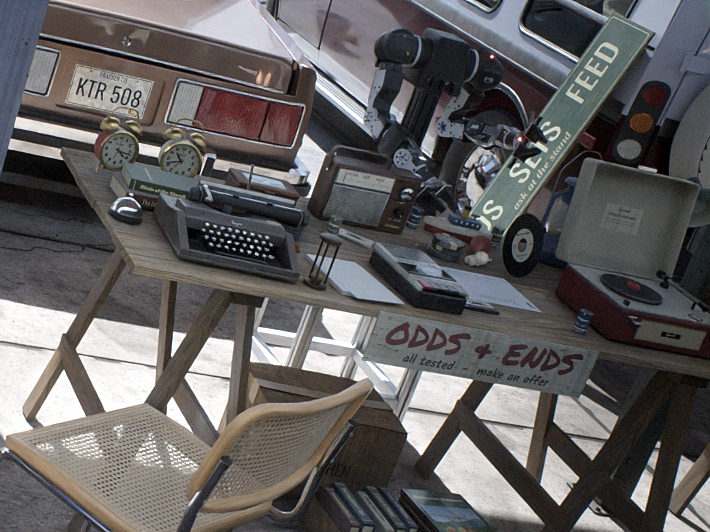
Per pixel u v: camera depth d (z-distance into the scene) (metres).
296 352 4.629
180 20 5.670
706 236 4.563
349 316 5.832
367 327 5.099
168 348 4.247
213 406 4.696
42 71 5.467
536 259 4.041
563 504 4.088
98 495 3.020
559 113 6.159
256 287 3.460
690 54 5.833
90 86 5.564
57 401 4.414
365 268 3.826
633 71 5.978
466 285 3.938
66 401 4.431
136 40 5.510
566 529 4.055
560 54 6.404
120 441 3.255
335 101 8.061
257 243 3.551
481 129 4.575
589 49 6.170
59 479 3.055
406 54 4.453
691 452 5.533
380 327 3.571
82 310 4.187
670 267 4.156
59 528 3.758
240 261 3.491
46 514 3.802
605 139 6.052
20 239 5.573
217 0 6.170
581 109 6.053
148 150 5.621
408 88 7.584
